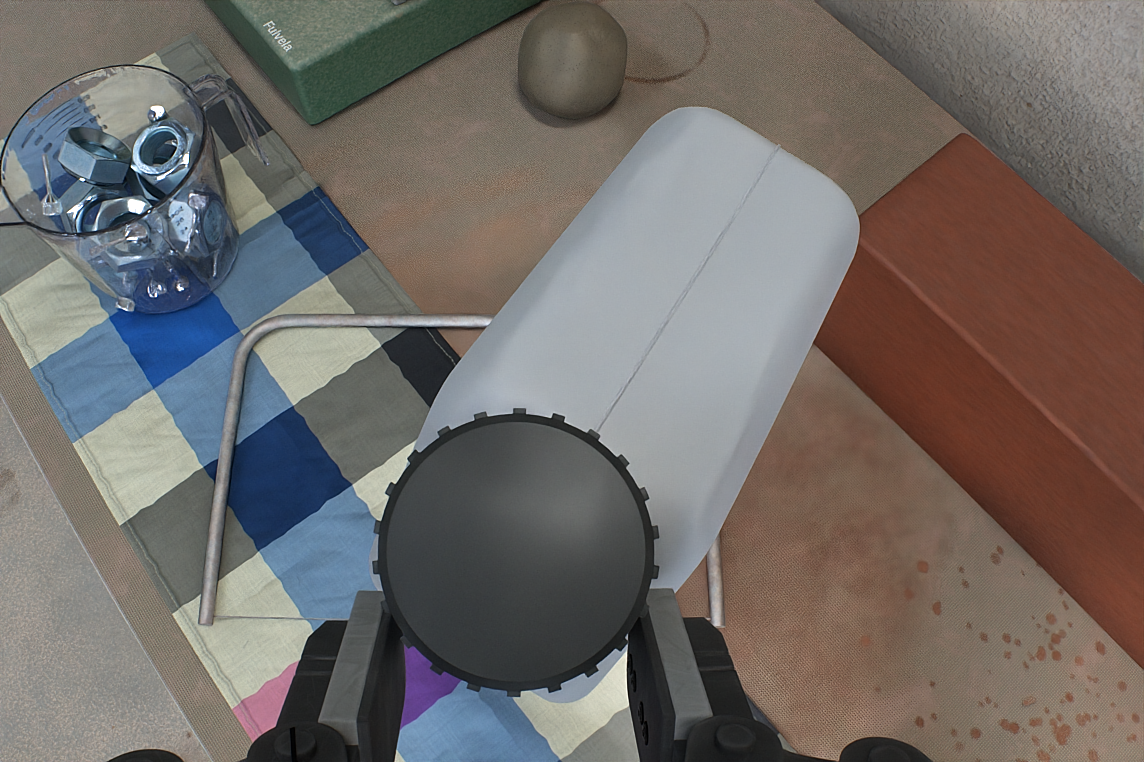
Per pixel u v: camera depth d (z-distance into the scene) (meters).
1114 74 0.581
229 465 0.548
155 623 0.515
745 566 0.547
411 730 0.497
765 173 0.199
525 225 0.639
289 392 0.578
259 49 0.647
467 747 0.495
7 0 0.717
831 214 0.200
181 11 0.715
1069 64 0.606
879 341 0.547
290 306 0.603
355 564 0.534
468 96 0.686
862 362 0.575
